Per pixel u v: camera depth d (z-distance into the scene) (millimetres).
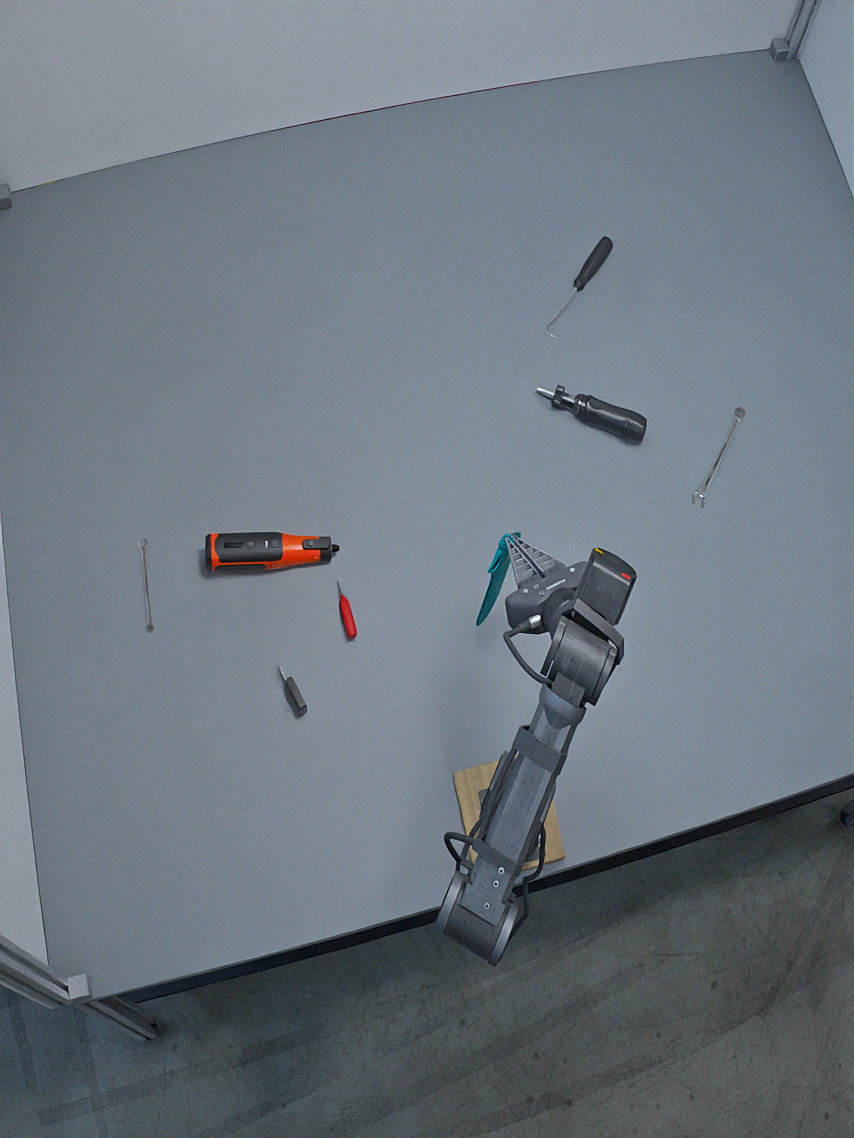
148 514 1873
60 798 1728
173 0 1803
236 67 1962
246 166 2086
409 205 2081
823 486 1969
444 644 1841
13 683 1758
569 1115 2317
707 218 2119
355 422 1945
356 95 2098
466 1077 2328
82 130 1975
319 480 1910
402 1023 2353
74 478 1884
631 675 1846
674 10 2113
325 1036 2335
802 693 1855
